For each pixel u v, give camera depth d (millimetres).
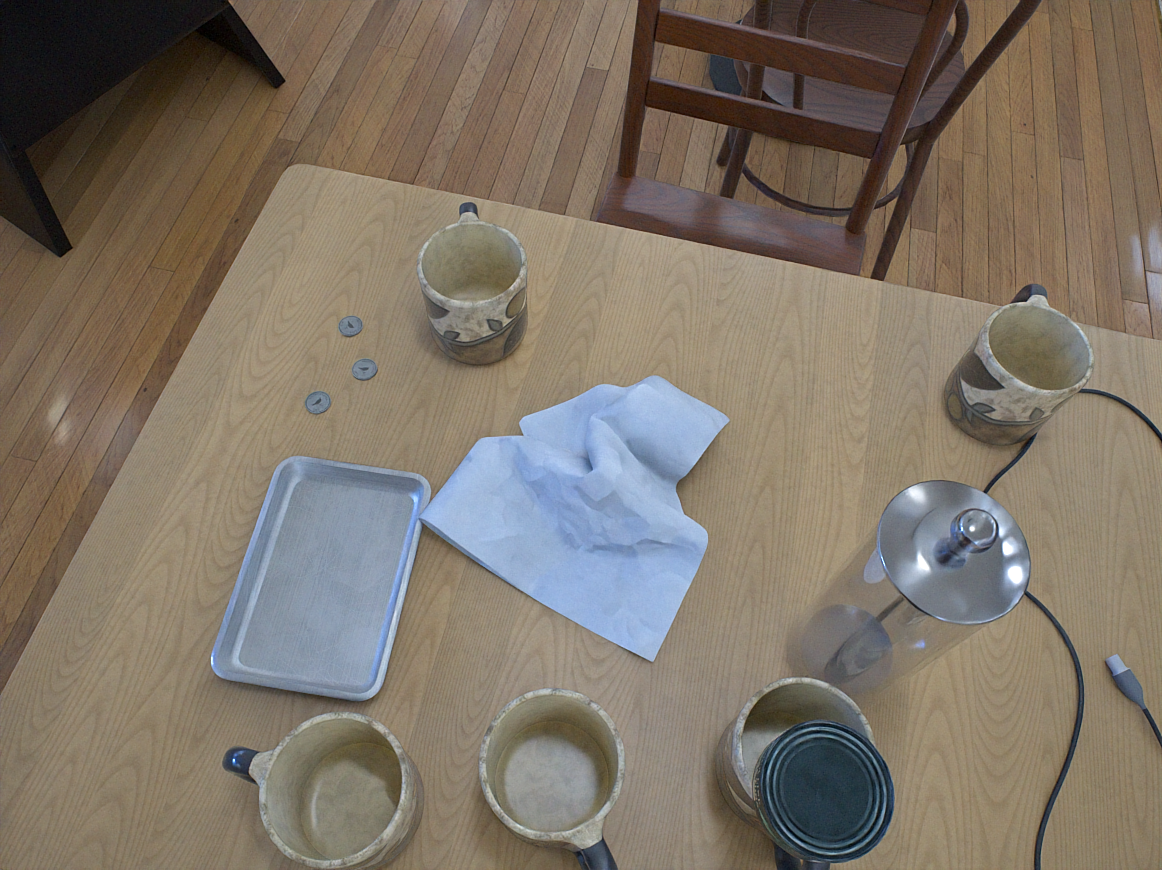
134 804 660
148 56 1818
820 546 779
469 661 721
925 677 727
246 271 902
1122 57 2270
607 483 718
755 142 2068
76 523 1561
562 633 735
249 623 728
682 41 1187
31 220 1809
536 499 774
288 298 887
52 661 709
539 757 680
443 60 2167
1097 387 869
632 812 670
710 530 783
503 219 946
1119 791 688
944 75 1518
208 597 739
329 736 634
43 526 1557
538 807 663
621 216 1336
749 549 776
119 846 646
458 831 660
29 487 1591
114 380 1704
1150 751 703
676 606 733
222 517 773
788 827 547
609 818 668
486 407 835
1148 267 1931
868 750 568
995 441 820
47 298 1791
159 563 751
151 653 715
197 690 702
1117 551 786
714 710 709
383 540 767
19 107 1656
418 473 800
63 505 1577
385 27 2222
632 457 754
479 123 2067
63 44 1675
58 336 1748
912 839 667
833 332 890
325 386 840
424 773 679
